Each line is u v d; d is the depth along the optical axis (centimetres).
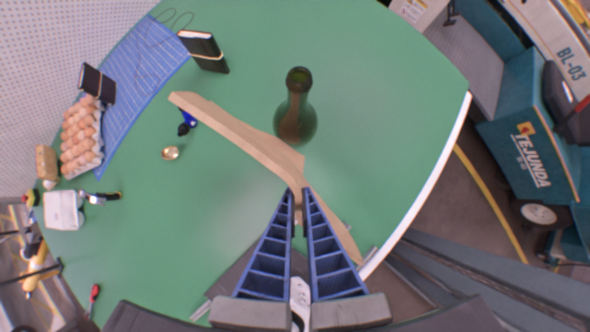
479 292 21.9
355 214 48.3
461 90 55.0
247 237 47.0
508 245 112.6
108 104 51.8
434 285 38.3
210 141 50.5
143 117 51.4
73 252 42.5
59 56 35.6
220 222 47.4
